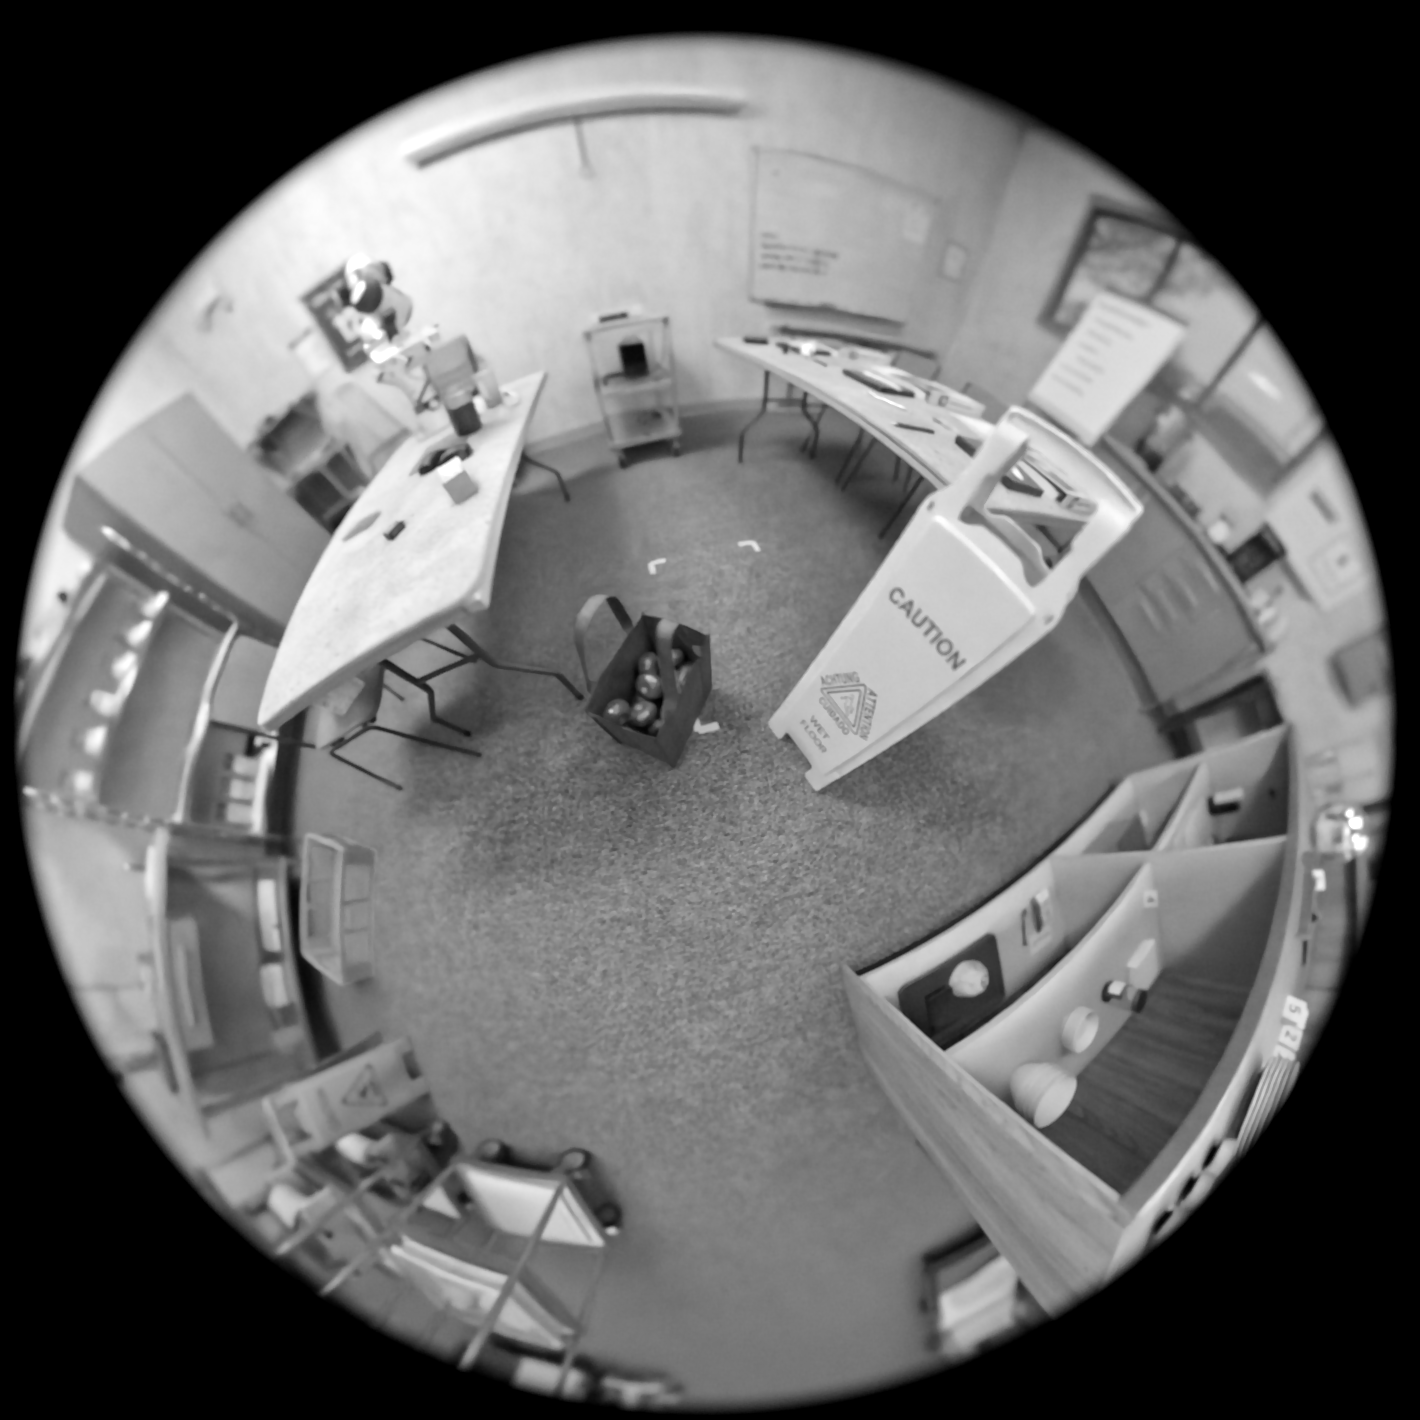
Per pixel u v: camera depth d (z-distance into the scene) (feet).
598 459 5.753
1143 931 0.962
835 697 2.283
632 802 3.233
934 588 1.250
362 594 1.311
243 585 2.072
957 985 1.952
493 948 2.686
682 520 4.699
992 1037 0.993
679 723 2.755
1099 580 3.444
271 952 1.750
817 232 2.107
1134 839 1.960
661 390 5.734
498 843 3.102
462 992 2.464
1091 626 3.896
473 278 1.925
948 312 3.408
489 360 3.681
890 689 1.791
